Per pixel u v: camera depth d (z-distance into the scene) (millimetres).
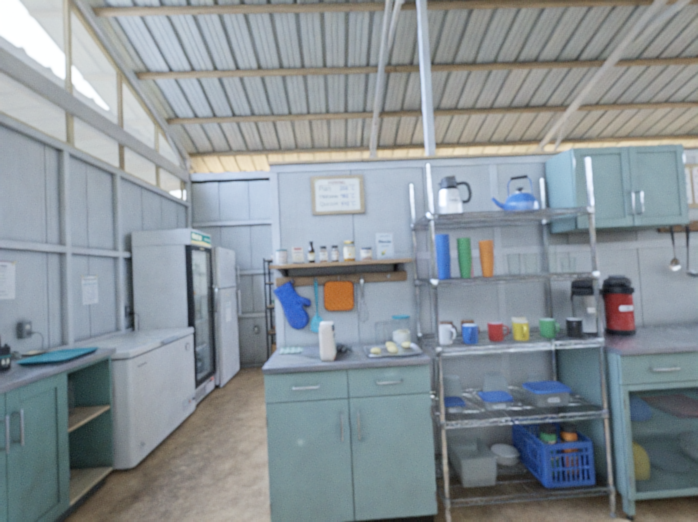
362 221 2271
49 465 1852
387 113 4775
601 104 4911
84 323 3028
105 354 2297
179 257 3669
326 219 2262
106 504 2130
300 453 1751
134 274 3645
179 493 2204
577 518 1816
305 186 2264
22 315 2440
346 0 3416
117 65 3689
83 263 3052
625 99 4848
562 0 3475
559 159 2167
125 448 2459
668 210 2065
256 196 5347
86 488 2122
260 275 5309
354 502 1753
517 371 2277
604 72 4176
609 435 1819
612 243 2328
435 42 3895
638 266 2335
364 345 2158
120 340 2957
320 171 2272
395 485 1764
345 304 2196
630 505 1780
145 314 3635
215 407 3657
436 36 3799
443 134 5353
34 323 2533
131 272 3756
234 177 5291
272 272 5268
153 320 3636
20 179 2477
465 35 3803
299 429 1755
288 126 4946
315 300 2198
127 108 3909
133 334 3270
